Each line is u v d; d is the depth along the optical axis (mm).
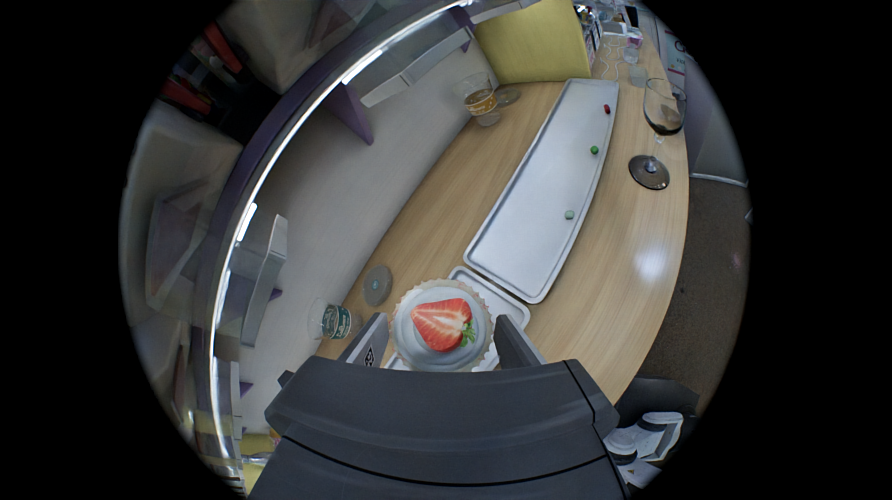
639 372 494
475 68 426
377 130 363
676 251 133
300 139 275
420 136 433
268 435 410
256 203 264
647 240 166
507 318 105
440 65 366
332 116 293
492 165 376
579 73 299
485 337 106
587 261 212
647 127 192
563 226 246
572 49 249
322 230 377
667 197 155
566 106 317
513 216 300
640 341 133
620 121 232
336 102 234
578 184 251
